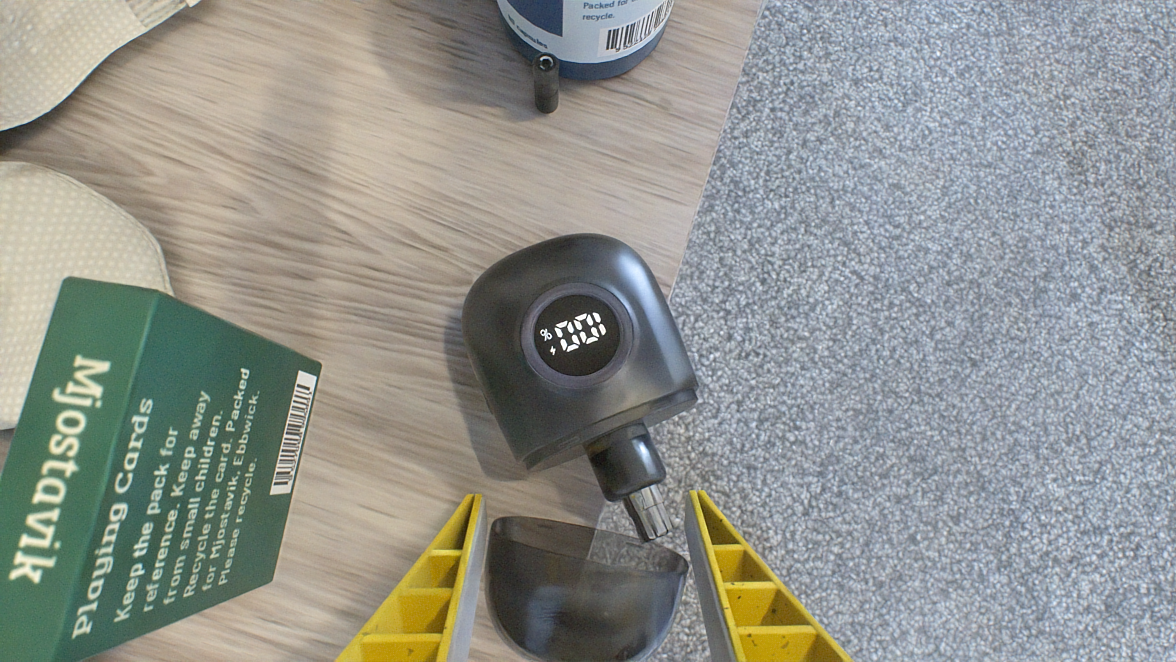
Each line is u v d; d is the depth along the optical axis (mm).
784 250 1102
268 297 220
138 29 224
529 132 235
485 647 203
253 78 234
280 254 222
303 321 219
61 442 120
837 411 1056
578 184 233
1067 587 1023
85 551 118
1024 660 1000
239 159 228
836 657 143
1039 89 1184
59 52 222
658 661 972
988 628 1006
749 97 1151
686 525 199
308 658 200
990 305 1103
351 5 241
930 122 1160
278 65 235
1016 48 1197
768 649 150
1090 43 1207
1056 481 1053
